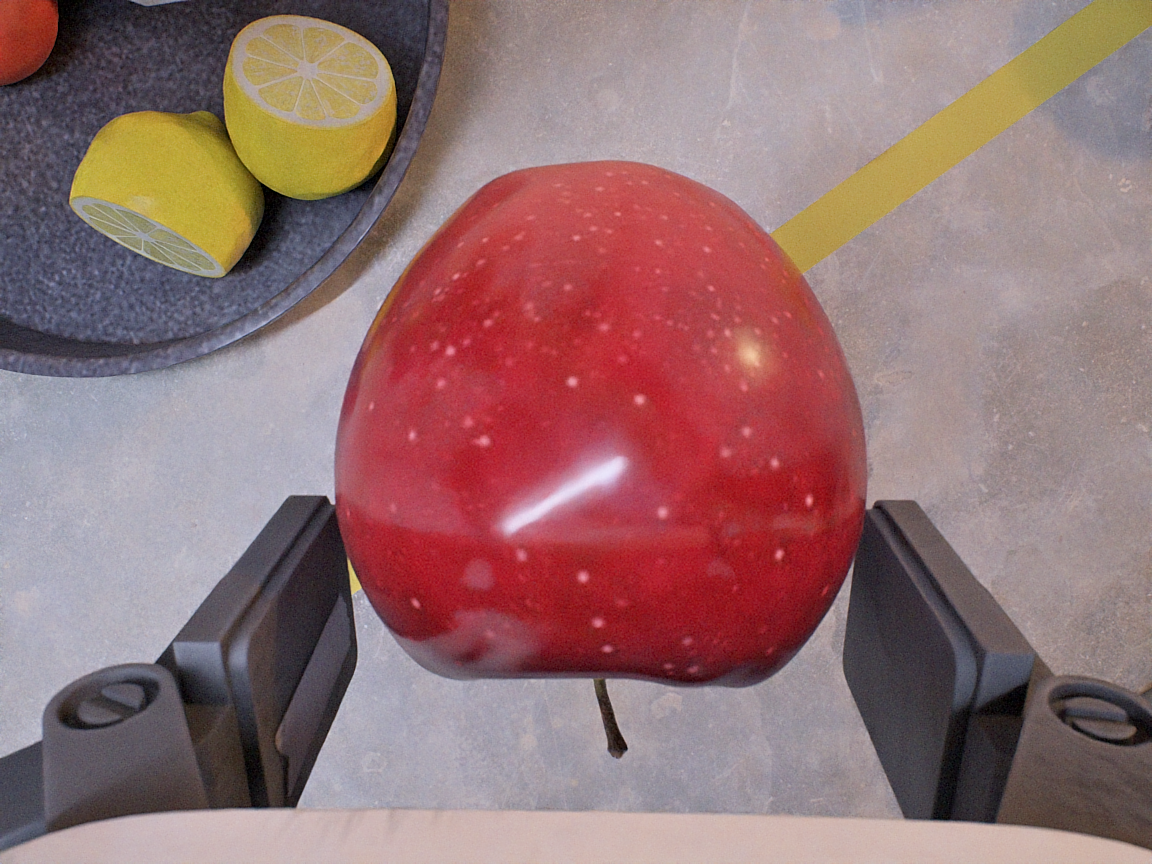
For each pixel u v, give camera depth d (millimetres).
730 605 101
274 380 367
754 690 365
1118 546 355
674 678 106
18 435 373
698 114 352
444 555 101
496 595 99
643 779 370
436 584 103
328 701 124
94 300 366
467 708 371
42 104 362
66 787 77
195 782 77
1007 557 357
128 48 359
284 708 107
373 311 363
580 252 104
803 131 351
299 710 111
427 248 120
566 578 97
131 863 61
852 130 350
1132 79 344
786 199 353
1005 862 61
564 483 95
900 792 111
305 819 65
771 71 350
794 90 350
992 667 91
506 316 101
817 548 106
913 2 346
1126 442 352
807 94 350
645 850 61
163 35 358
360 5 353
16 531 376
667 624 99
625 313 100
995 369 353
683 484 96
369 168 327
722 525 97
